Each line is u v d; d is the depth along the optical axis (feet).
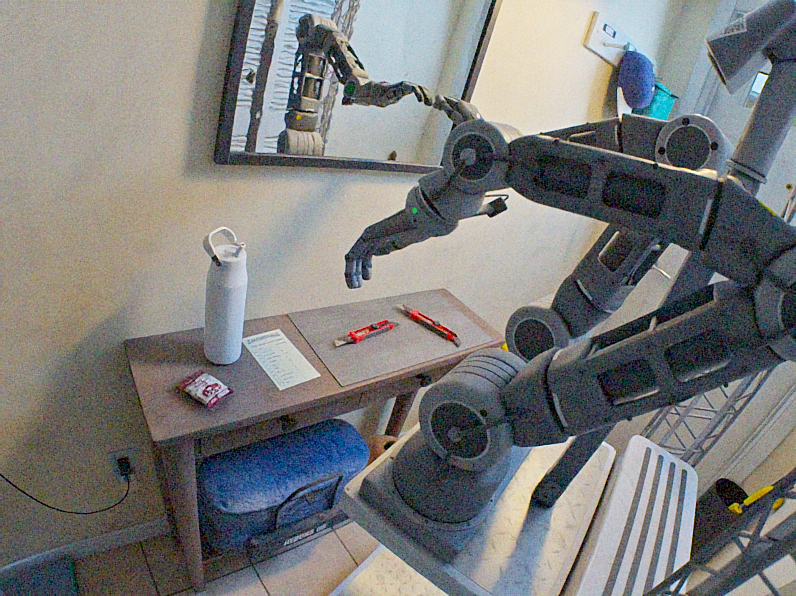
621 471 2.156
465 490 1.600
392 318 3.669
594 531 1.898
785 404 4.191
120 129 1.942
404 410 4.876
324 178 2.899
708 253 0.997
